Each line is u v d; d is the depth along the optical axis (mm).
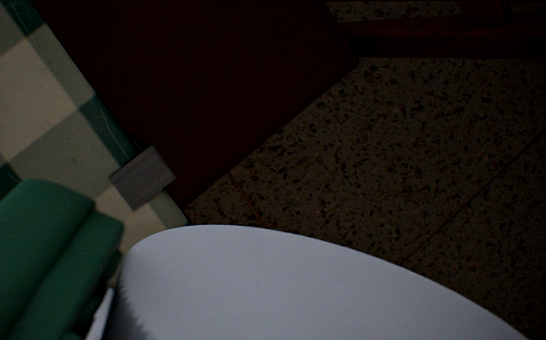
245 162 1269
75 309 52
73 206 63
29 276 52
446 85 1389
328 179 1333
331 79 772
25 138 378
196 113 726
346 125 1326
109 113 395
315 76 764
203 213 1259
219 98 731
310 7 748
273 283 77
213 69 723
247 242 87
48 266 55
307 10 747
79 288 54
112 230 64
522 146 1489
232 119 740
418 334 74
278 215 1311
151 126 712
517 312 1577
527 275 1566
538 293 1591
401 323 76
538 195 1532
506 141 1470
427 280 92
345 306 76
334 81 794
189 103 721
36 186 65
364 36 774
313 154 1313
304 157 1307
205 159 738
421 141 1392
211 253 81
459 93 1404
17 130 376
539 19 582
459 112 1412
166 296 67
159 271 72
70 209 63
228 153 746
